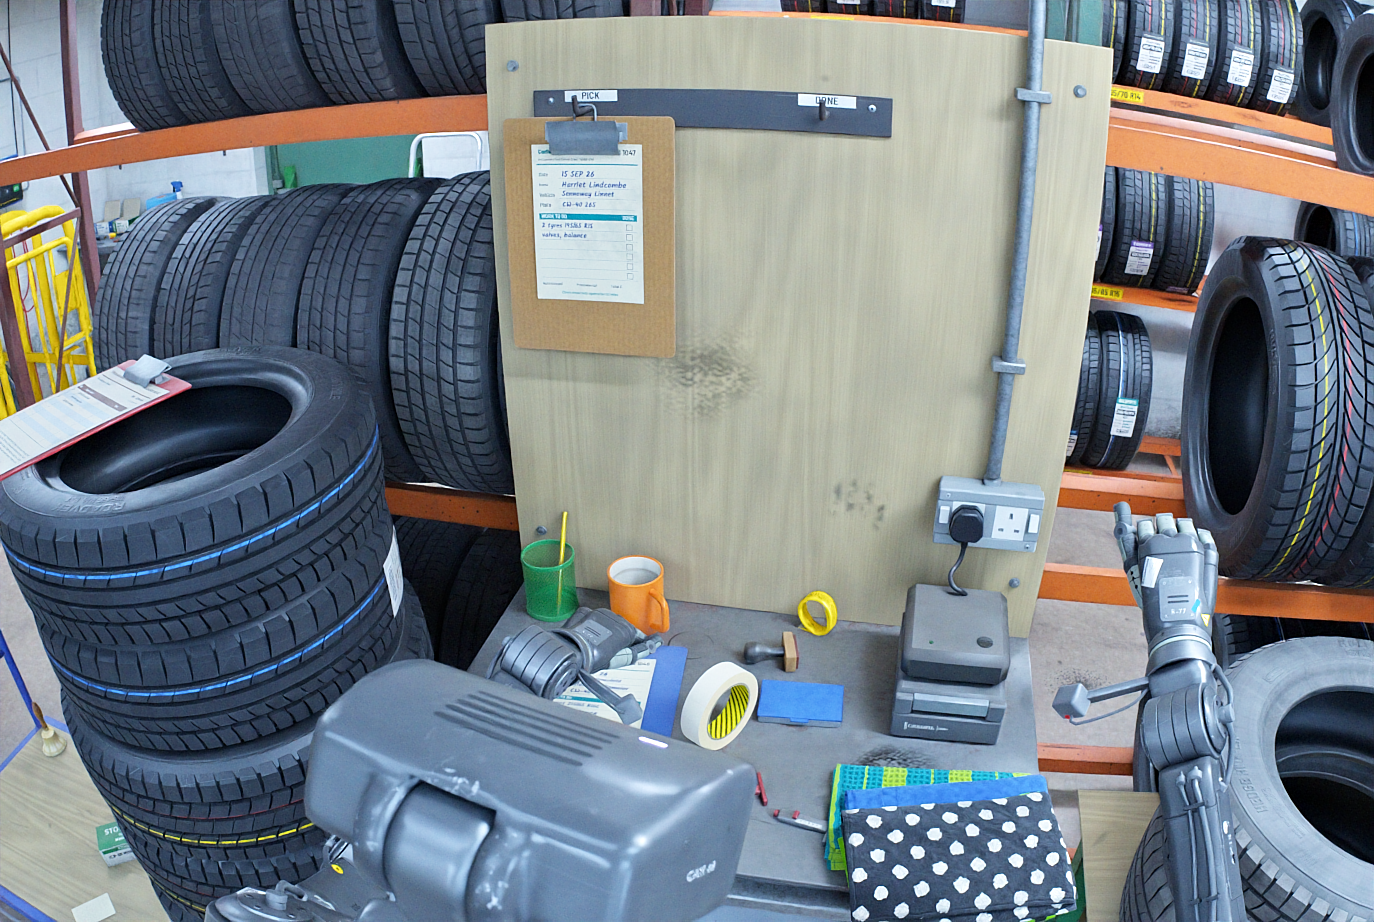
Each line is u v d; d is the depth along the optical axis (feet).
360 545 3.712
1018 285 3.717
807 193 3.808
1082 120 3.421
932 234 3.777
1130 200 9.792
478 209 5.090
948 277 3.845
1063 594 5.266
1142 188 9.748
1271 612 5.026
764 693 4.168
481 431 5.154
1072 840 6.936
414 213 5.355
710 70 3.647
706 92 3.676
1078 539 11.076
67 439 3.389
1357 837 4.215
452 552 6.615
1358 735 4.123
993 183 3.625
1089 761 7.200
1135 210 9.825
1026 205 3.561
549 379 4.440
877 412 4.186
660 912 1.057
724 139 3.771
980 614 4.042
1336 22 8.369
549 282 4.106
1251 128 11.037
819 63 3.548
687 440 4.440
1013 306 3.763
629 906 1.005
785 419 4.292
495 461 5.363
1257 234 11.691
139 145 5.123
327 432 3.509
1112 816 4.739
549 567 4.851
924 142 3.610
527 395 4.503
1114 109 5.060
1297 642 3.985
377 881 1.070
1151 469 12.718
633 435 4.485
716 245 3.989
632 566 4.686
